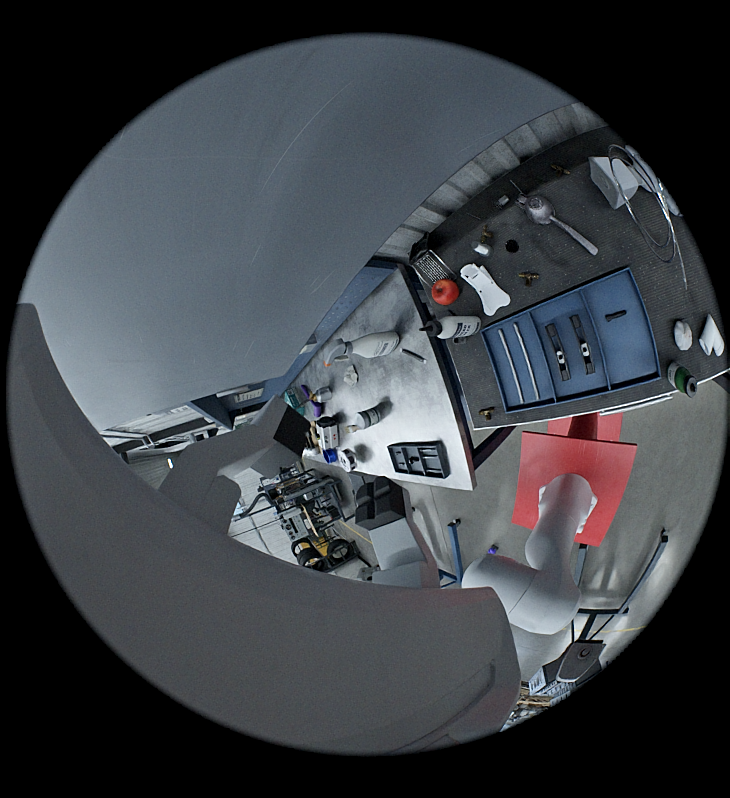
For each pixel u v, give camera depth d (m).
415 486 2.329
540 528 0.314
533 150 0.169
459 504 1.834
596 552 0.699
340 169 0.051
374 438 1.004
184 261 0.061
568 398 0.331
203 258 0.066
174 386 0.183
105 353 0.070
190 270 0.068
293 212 0.066
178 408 0.653
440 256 0.496
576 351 0.300
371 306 0.782
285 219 0.068
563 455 0.409
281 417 0.059
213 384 0.239
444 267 0.499
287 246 0.085
